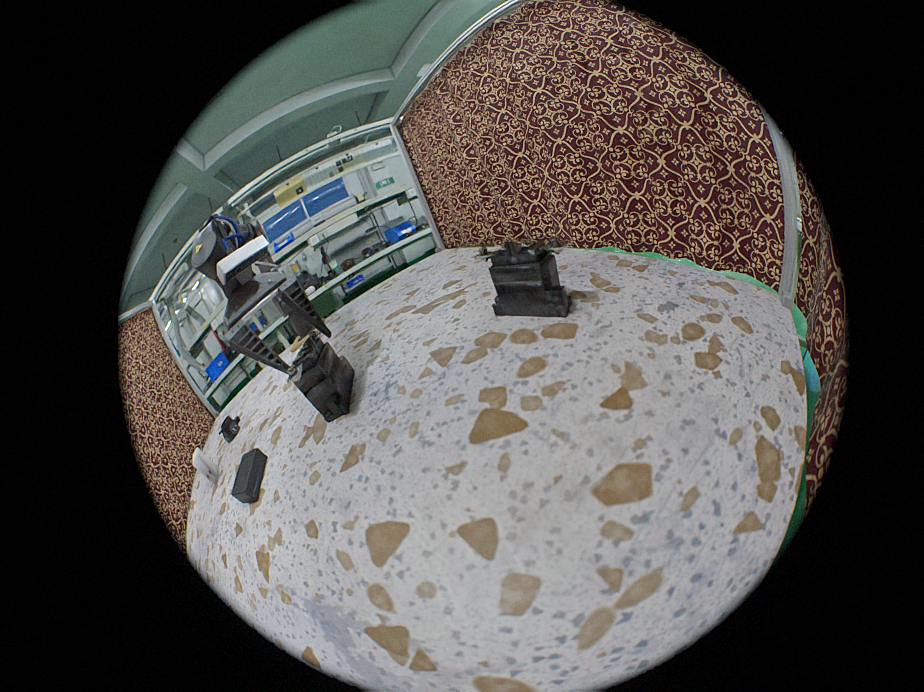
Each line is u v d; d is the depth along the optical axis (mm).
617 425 147
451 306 412
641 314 231
